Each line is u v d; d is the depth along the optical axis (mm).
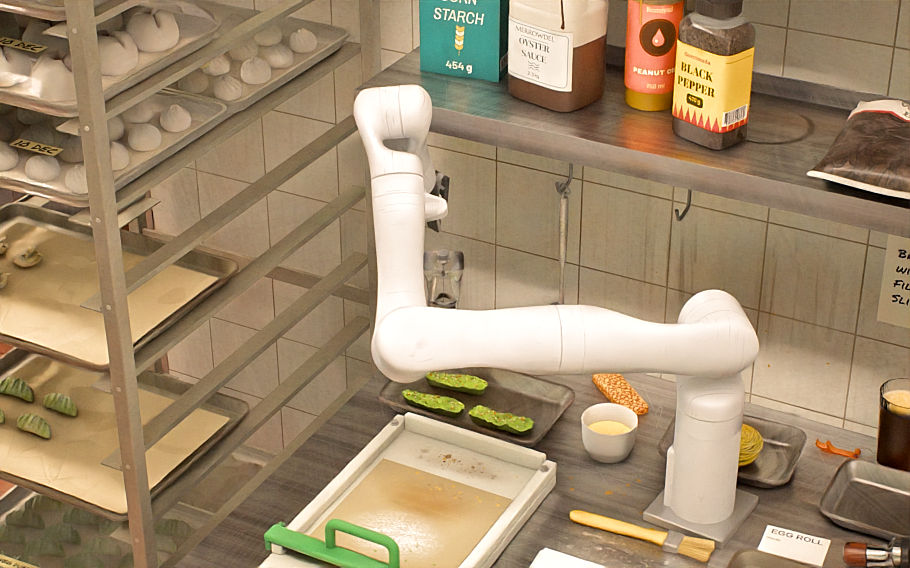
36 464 2474
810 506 2380
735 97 2172
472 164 2677
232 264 2460
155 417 2370
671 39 2263
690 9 2373
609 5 2433
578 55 2271
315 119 2793
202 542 2315
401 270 2185
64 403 2578
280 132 2842
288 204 2906
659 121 2285
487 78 2408
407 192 2169
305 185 2868
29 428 2536
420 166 2196
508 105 2334
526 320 2138
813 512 2368
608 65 2462
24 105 2070
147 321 2346
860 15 2256
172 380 2641
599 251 2633
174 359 3225
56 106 2031
